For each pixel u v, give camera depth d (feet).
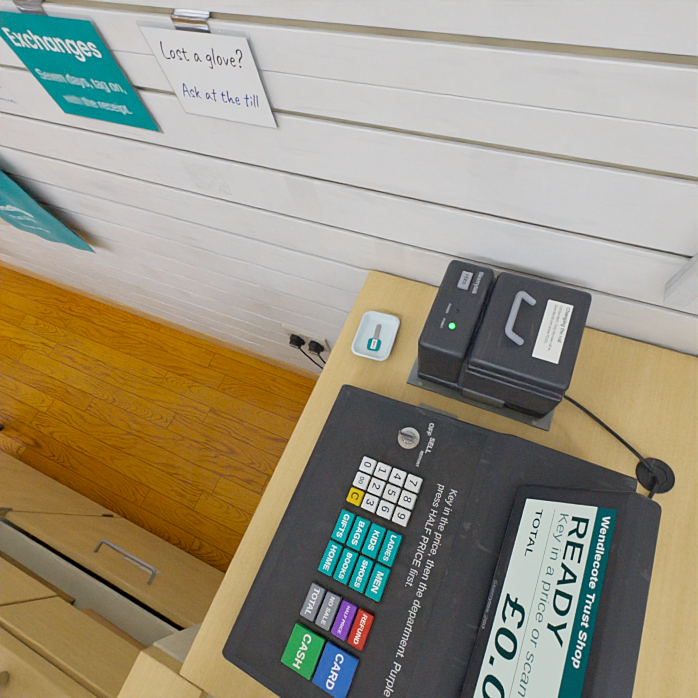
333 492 1.767
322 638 1.523
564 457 1.593
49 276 6.442
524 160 1.433
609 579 0.992
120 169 2.602
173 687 1.730
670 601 1.605
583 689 0.929
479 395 1.927
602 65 1.096
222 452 5.288
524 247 1.804
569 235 1.653
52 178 3.133
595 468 1.562
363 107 1.501
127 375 5.955
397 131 1.580
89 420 5.752
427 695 1.377
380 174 1.760
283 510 1.951
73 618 2.329
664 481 1.764
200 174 2.298
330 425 1.907
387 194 1.875
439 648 1.427
